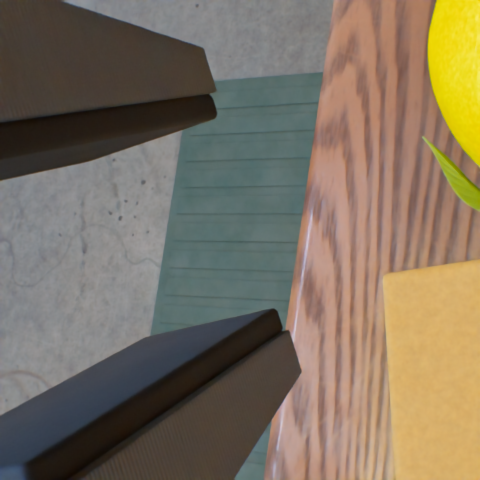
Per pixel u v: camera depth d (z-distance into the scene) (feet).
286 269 4.385
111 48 0.213
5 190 5.368
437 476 0.786
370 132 1.006
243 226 4.551
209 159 4.740
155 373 0.214
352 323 0.962
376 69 1.021
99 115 0.207
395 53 1.015
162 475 0.193
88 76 0.203
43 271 5.090
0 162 0.185
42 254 5.123
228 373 0.224
